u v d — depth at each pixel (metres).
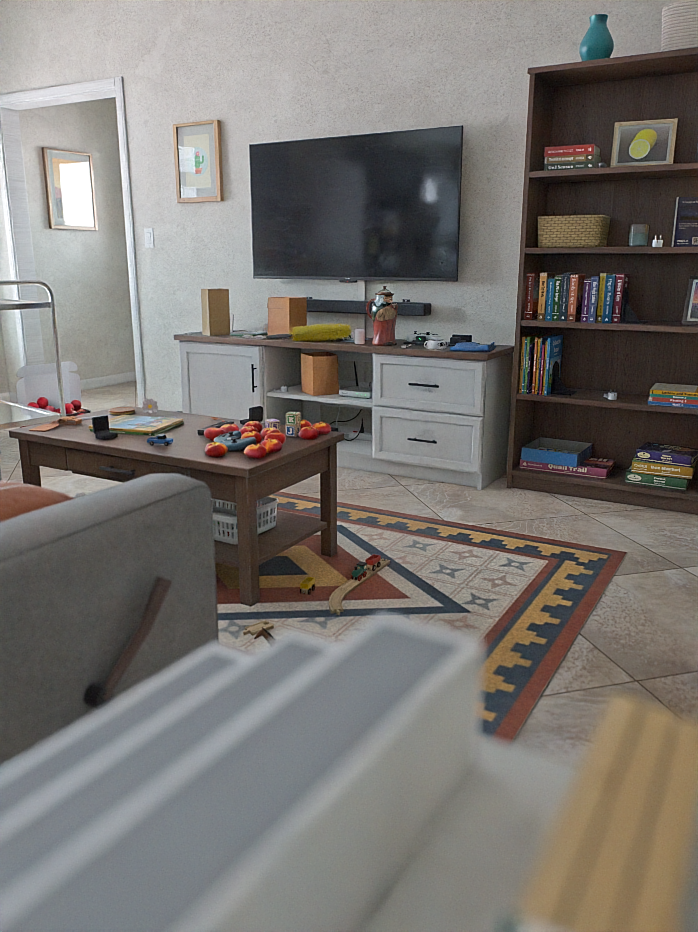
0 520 1.472
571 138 3.410
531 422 3.775
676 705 1.859
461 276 3.827
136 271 4.874
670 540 2.954
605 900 0.290
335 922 0.336
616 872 0.304
